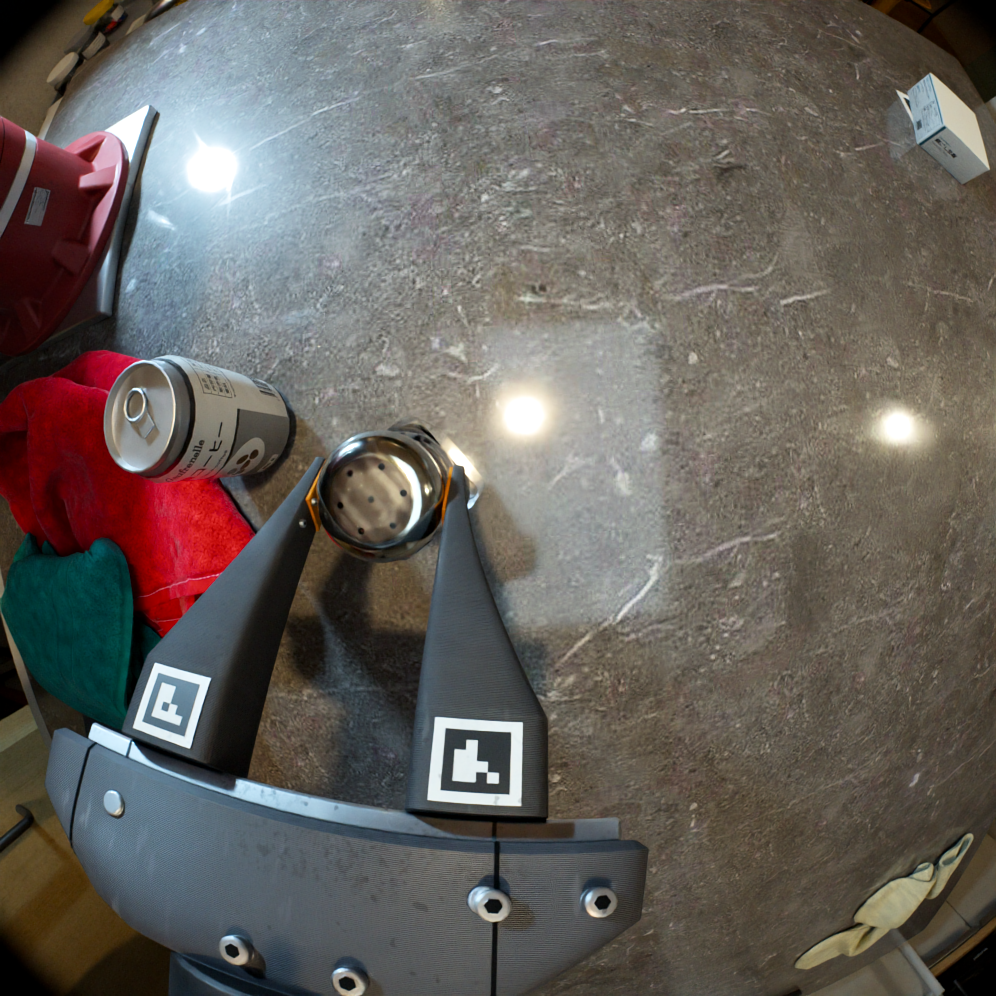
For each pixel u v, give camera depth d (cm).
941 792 28.4
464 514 13.5
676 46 21.9
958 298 23.8
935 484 25.2
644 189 23.2
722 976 30.3
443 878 6.1
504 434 24.5
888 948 32.7
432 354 24.1
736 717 26.3
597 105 22.6
